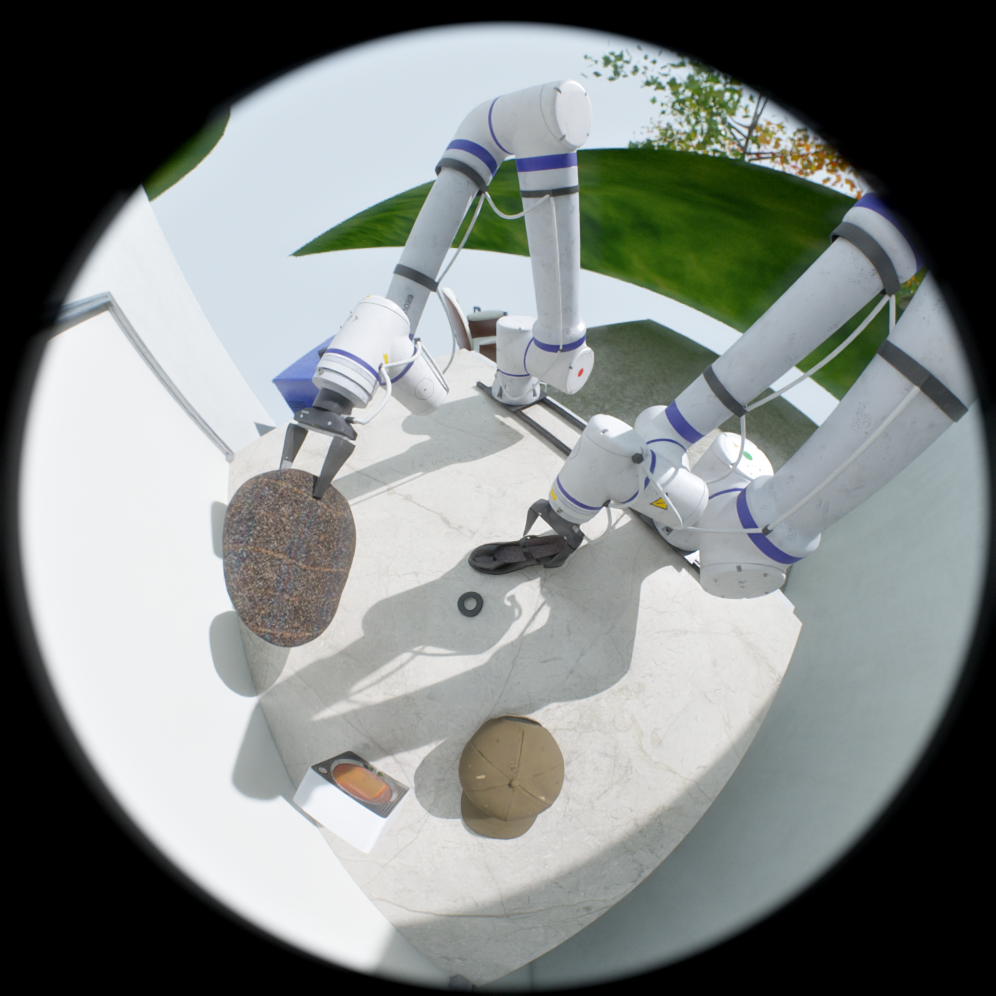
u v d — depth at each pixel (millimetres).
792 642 491
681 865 372
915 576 385
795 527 261
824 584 937
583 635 539
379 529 671
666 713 437
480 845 295
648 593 591
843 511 199
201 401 807
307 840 230
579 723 437
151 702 171
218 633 408
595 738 419
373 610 553
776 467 1958
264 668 447
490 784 297
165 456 440
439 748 405
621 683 479
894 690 263
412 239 355
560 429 916
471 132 228
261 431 1488
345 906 152
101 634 140
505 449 849
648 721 431
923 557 376
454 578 605
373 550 636
